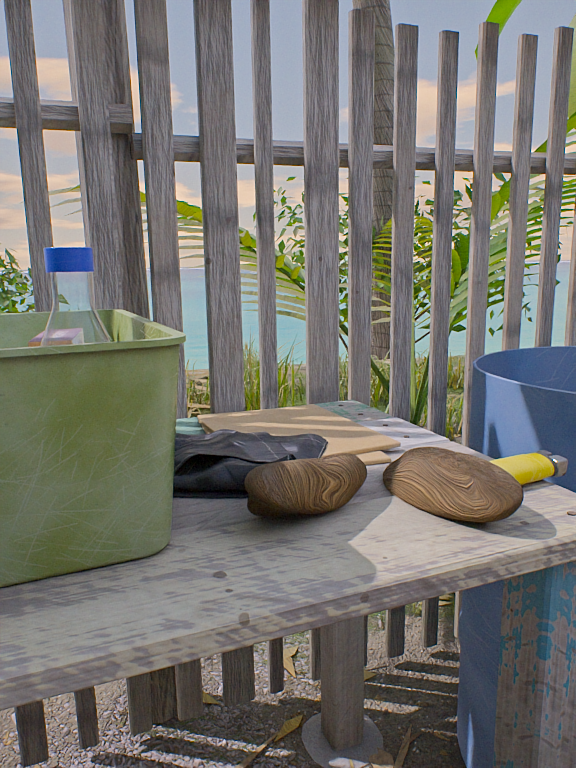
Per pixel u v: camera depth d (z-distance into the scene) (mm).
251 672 1010
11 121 758
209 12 799
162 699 995
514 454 709
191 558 423
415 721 994
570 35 1022
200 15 796
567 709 513
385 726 984
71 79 814
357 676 918
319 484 461
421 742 950
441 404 1060
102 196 790
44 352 354
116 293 819
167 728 988
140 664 333
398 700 1042
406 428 745
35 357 357
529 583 496
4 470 366
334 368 967
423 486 498
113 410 384
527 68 1003
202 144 828
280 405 3069
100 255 802
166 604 366
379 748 935
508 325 1086
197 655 346
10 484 370
